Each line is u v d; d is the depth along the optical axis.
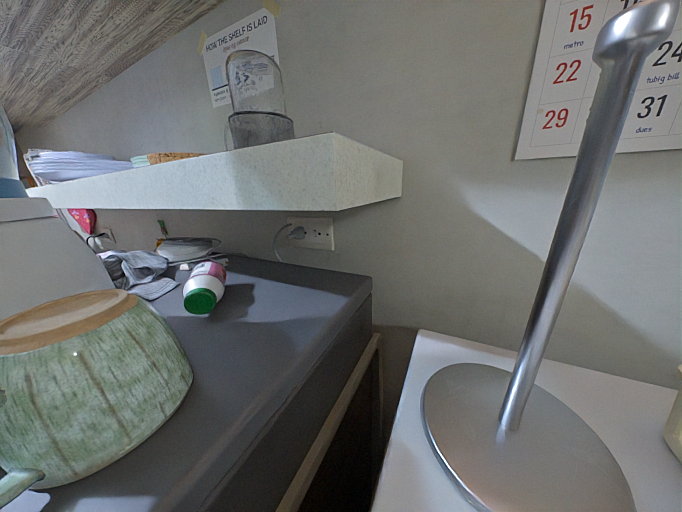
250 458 0.152
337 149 0.154
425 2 0.267
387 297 0.433
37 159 0.575
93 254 0.209
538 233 0.291
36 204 0.169
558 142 0.252
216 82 0.452
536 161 0.268
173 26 0.434
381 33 0.298
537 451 0.164
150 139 0.628
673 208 0.230
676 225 0.233
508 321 0.344
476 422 0.187
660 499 0.143
